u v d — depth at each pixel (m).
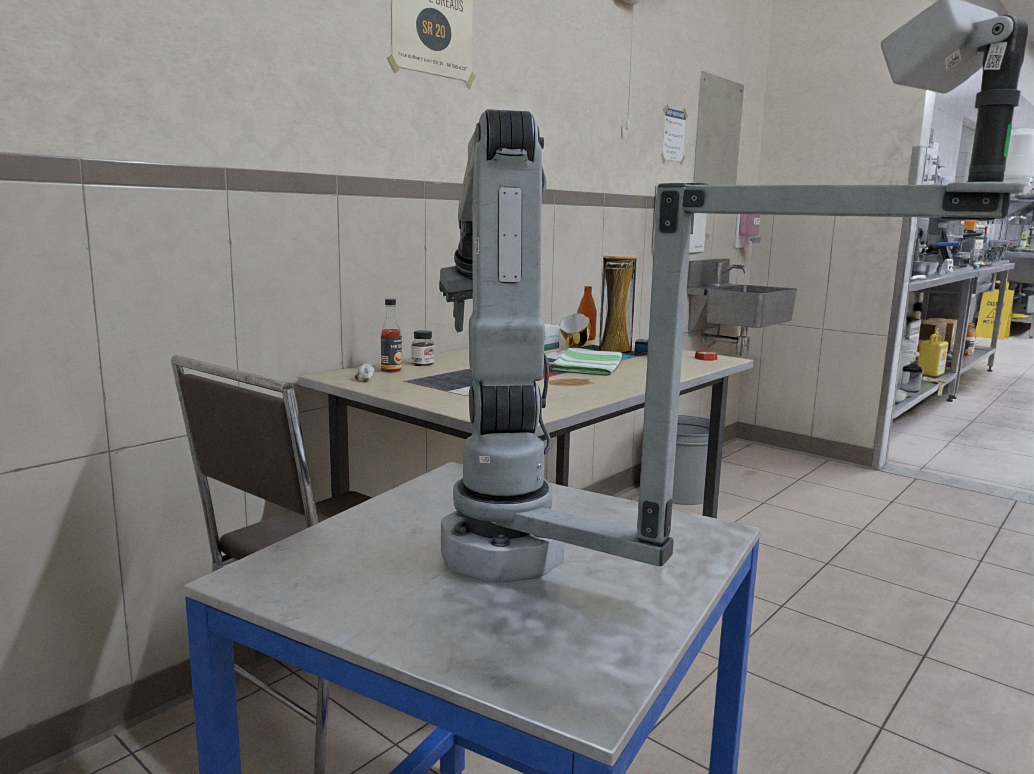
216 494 1.794
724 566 1.037
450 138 2.183
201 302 1.693
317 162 1.863
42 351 1.466
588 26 2.583
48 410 1.490
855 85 3.432
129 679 1.701
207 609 0.939
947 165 6.708
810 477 3.496
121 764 1.595
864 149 3.447
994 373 6.089
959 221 5.625
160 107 1.562
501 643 0.838
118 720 1.697
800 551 2.706
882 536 2.853
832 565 2.601
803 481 3.440
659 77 2.966
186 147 1.615
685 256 0.829
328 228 1.916
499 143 0.924
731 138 3.493
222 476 1.485
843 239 3.564
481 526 1.005
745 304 3.234
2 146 1.365
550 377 1.949
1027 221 10.767
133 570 1.670
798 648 2.089
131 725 1.713
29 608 1.519
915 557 2.679
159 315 1.626
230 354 1.766
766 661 2.023
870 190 0.720
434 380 1.877
